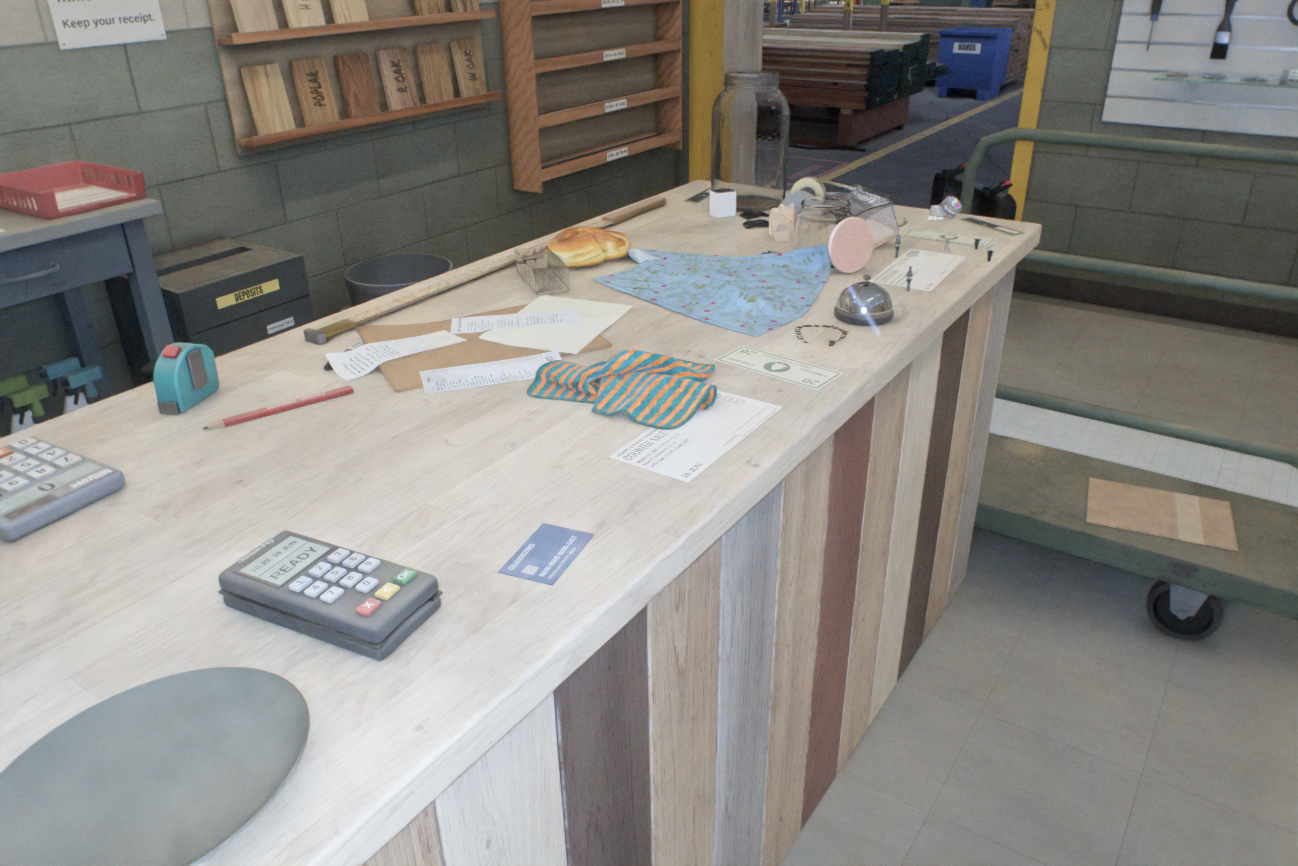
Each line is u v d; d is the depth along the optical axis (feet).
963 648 6.988
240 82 9.469
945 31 30.193
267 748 2.142
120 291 8.770
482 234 12.921
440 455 3.395
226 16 9.181
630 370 3.820
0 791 1.996
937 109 29.012
